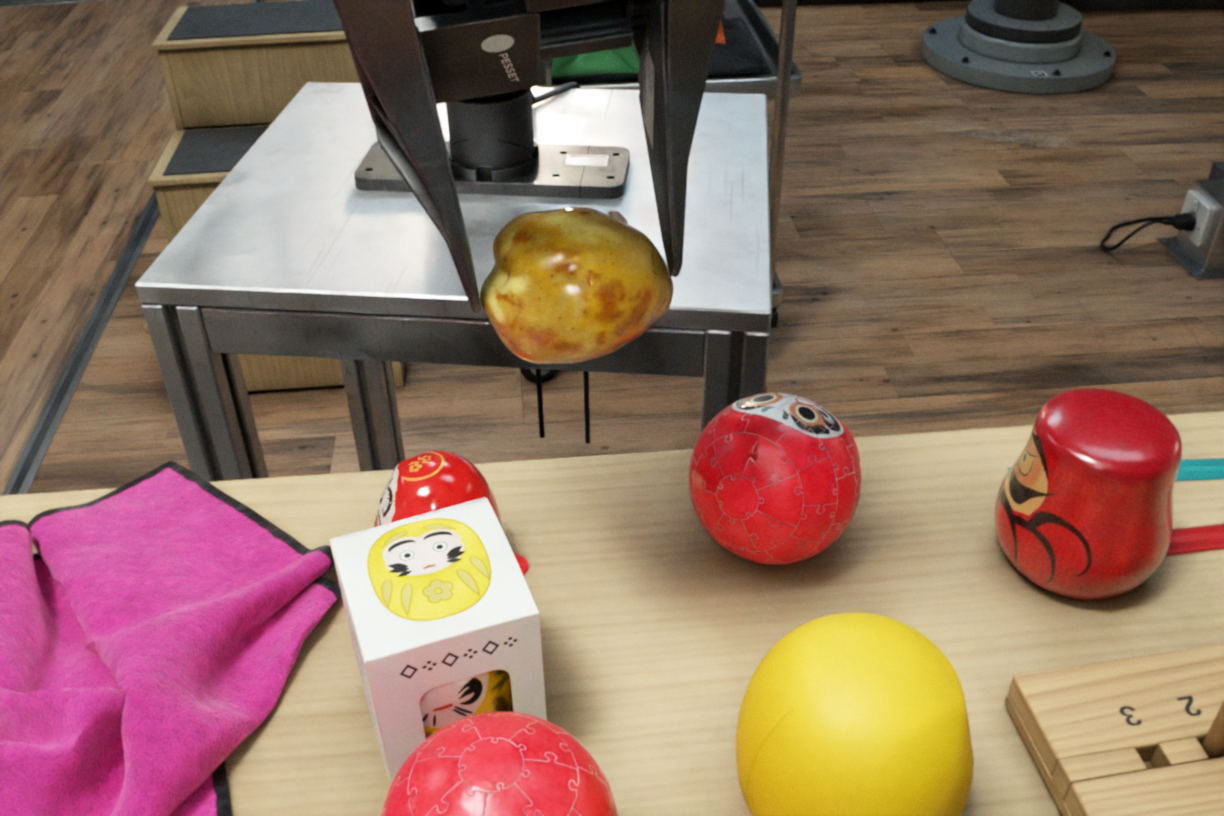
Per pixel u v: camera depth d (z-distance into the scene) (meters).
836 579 0.505
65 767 0.388
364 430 1.195
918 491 0.552
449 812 0.327
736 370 0.728
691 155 0.873
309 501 0.550
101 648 0.439
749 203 0.807
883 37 3.375
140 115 2.951
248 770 0.426
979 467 0.566
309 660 0.470
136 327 2.120
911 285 2.216
